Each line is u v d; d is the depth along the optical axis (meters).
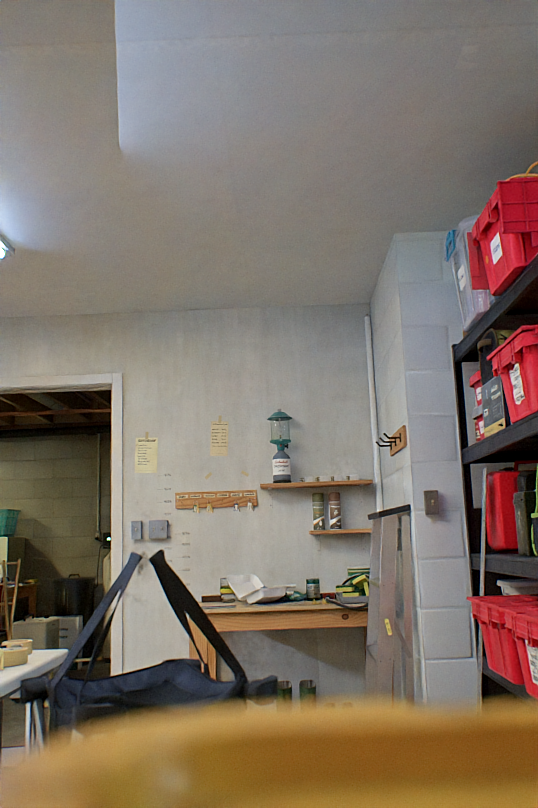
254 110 2.440
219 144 2.641
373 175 2.909
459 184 3.011
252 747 0.174
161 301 4.329
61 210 3.113
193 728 0.179
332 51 2.158
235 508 4.260
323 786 0.169
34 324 4.505
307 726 0.177
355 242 3.565
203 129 2.541
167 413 4.397
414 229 3.439
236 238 3.467
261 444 4.357
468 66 2.250
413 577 3.309
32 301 4.247
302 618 3.708
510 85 2.354
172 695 1.592
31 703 1.509
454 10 2.007
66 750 0.164
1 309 4.368
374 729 0.176
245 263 3.784
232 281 4.039
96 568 7.807
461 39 2.126
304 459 4.338
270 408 4.394
